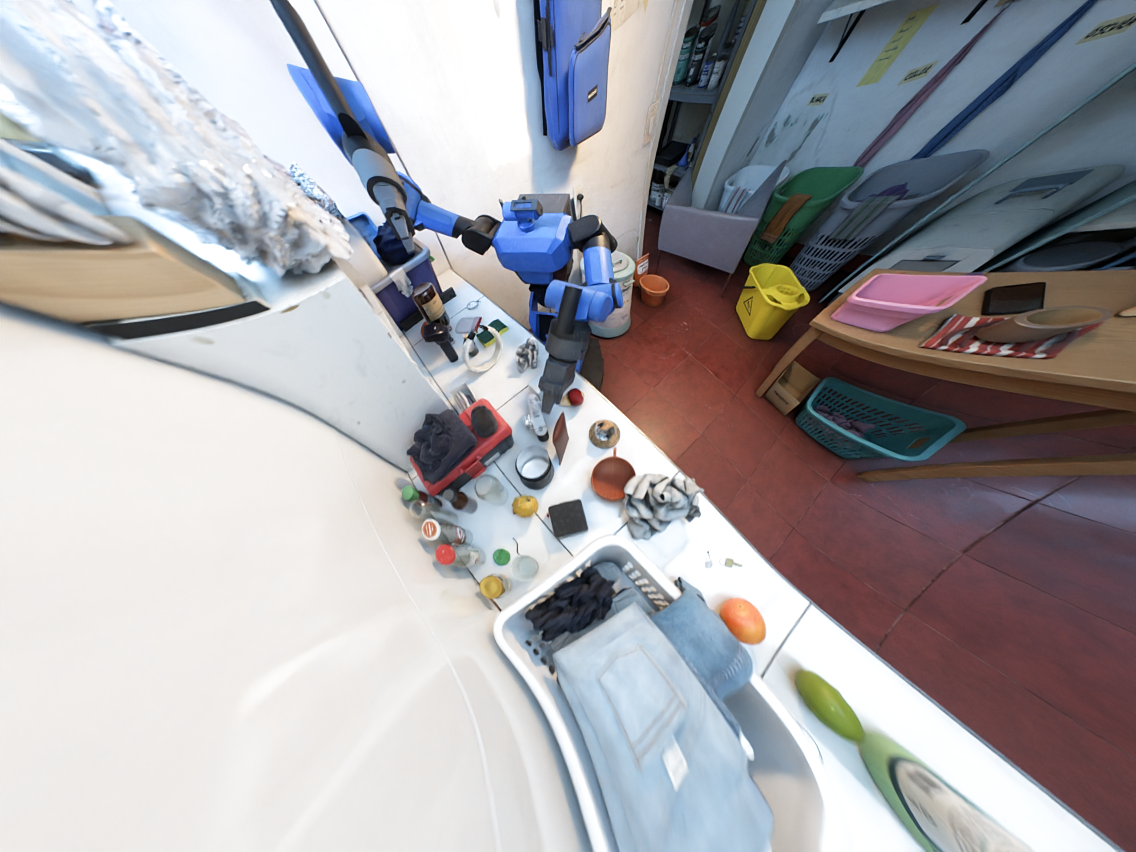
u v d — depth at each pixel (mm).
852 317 1162
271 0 527
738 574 680
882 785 538
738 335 2133
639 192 1732
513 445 910
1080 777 1205
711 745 386
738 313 2205
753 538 1515
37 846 181
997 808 551
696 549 729
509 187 1200
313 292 388
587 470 857
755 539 1510
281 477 348
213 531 263
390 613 350
